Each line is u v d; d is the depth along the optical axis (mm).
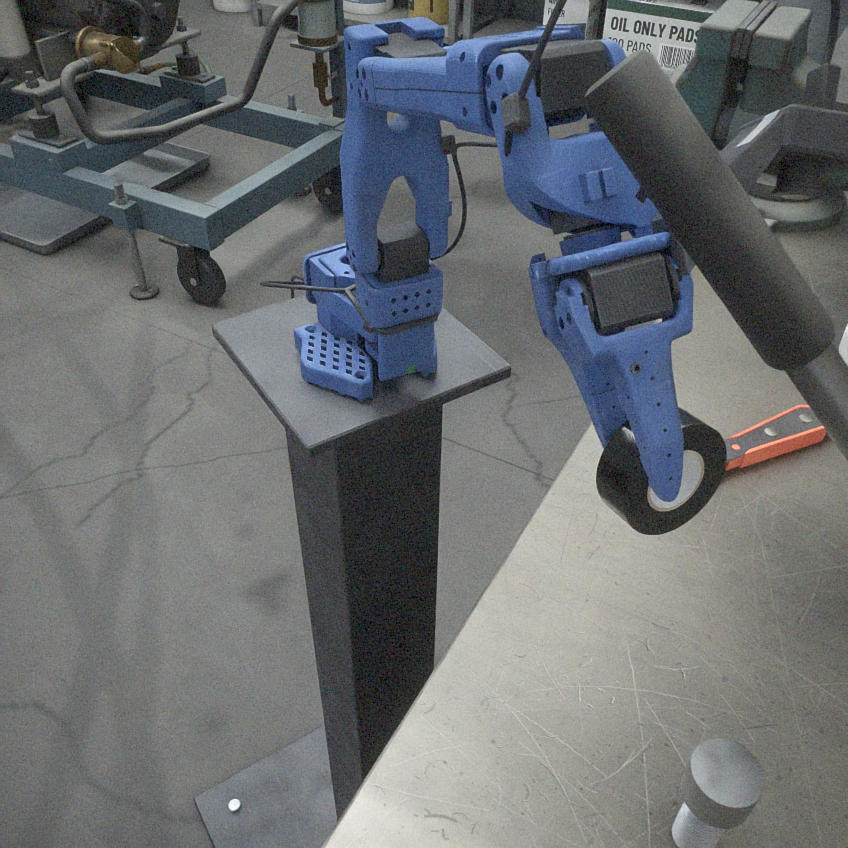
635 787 410
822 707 443
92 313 2353
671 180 250
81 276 2501
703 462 340
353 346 618
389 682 885
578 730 432
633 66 241
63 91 2081
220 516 1777
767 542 529
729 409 628
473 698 445
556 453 1933
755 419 619
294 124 2672
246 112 2743
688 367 667
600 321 305
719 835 370
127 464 1894
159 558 1689
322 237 2692
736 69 835
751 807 342
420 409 601
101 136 2152
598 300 304
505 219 2795
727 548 525
